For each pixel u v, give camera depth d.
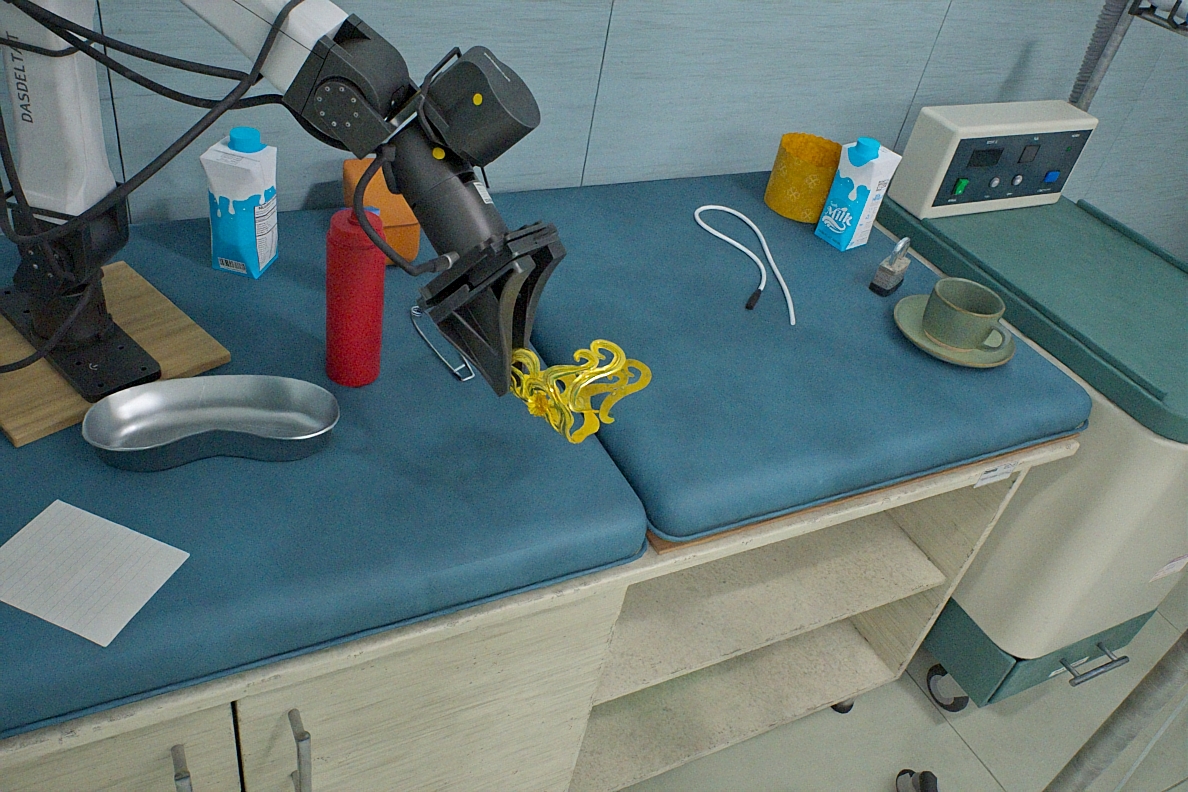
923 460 1.017
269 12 0.652
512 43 1.201
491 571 0.801
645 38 1.282
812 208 1.349
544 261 0.713
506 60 1.212
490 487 0.851
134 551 0.736
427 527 0.802
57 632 0.673
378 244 0.665
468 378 0.964
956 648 1.505
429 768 0.988
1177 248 2.294
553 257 0.707
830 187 1.332
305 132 1.155
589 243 1.222
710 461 0.924
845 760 1.493
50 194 0.775
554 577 0.847
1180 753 1.601
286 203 1.202
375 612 0.762
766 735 1.507
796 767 1.471
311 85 0.671
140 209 1.125
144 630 0.688
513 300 0.706
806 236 1.330
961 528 1.322
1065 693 1.664
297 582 0.739
